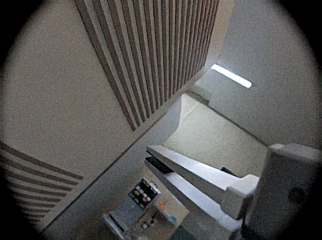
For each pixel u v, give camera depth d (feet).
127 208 4.799
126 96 1.215
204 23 1.456
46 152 0.902
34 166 0.877
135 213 4.713
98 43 0.761
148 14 0.886
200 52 1.811
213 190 0.276
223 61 5.324
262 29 3.668
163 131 5.202
